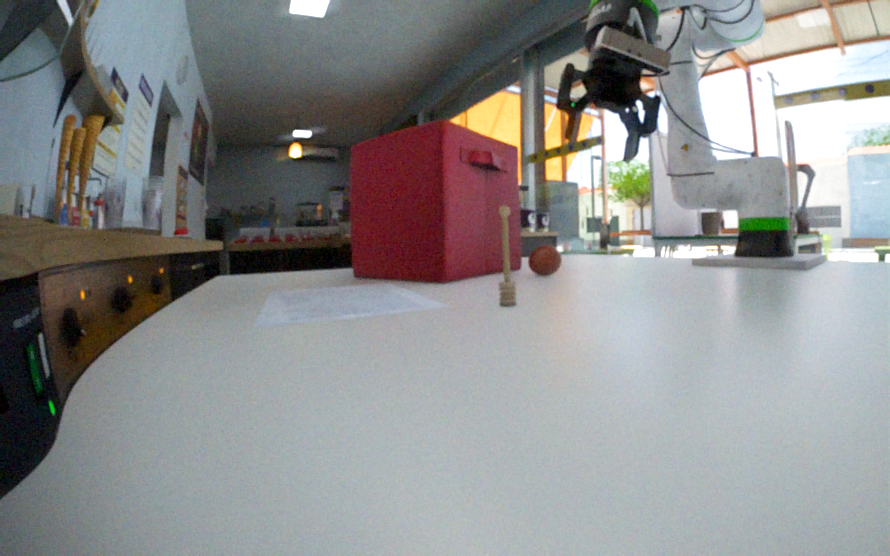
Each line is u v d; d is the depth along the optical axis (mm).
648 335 274
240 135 4684
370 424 135
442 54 3322
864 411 119
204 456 84
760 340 239
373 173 686
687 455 113
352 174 717
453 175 642
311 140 5649
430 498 92
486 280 669
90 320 195
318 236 3807
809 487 84
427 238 630
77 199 435
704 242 2757
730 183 856
